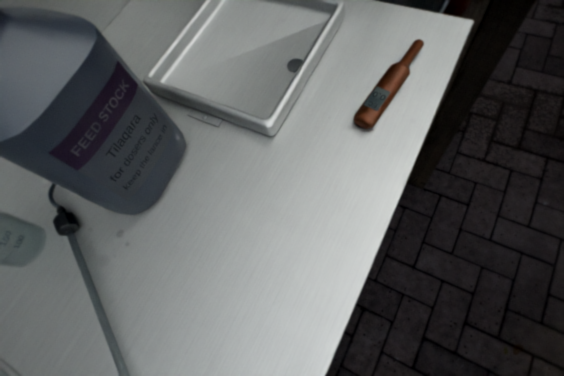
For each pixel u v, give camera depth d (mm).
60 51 281
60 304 413
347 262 381
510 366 1020
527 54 1465
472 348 1054
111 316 397
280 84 493
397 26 513
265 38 537
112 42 600
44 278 431
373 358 1084
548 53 1452
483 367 1032
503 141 1319
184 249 418
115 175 364
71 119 295
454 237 1200
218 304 384
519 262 1137
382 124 447
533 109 1354
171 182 461
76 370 378
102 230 446
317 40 485
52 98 274
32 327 406
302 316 365
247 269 395
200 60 539
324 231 400
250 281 389
